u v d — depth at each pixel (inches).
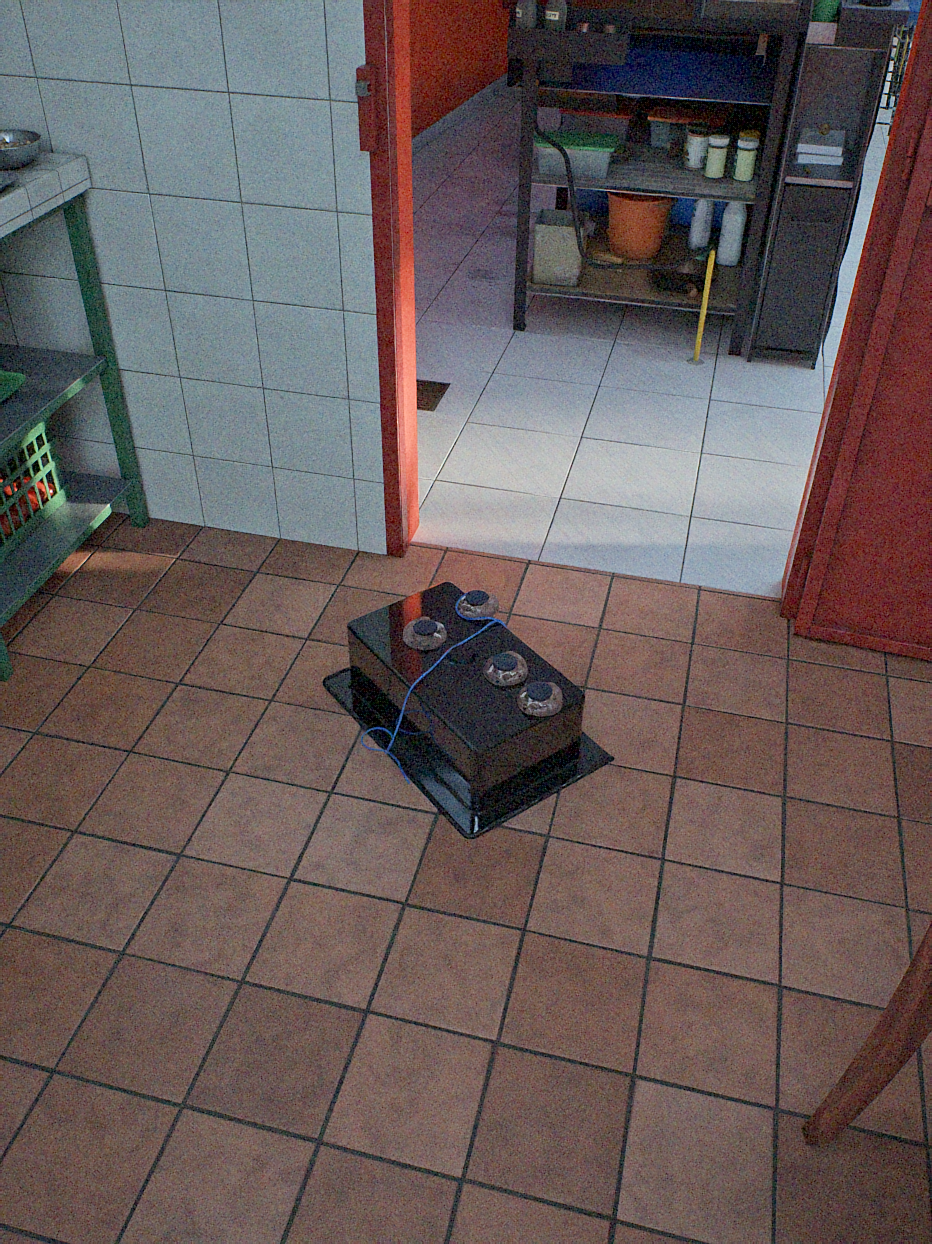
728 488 112.75
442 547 103.35
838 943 68.71
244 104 79.55
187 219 86.24
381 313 87.06
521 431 121.94
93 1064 61.56
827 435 84.05
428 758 79.58
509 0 119.71
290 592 97.35
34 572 89.82
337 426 94.68
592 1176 57.03
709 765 80.98
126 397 98.39
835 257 132.78
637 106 147.74
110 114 82.52
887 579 87.69
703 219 150.45
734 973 66.91
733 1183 56.87
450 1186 56.56
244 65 77.84
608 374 133.94
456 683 78.18
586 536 105.22
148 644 91.22
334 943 68.17
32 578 89.15
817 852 74.54
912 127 69.85
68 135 84.39
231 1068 61.53
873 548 86.42
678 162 140.04
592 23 118.96
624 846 74.71
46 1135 58.35
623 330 144.71
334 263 85.45
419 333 142.97
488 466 115.63
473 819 76.21
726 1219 55.43
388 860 73.44
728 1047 62.97
